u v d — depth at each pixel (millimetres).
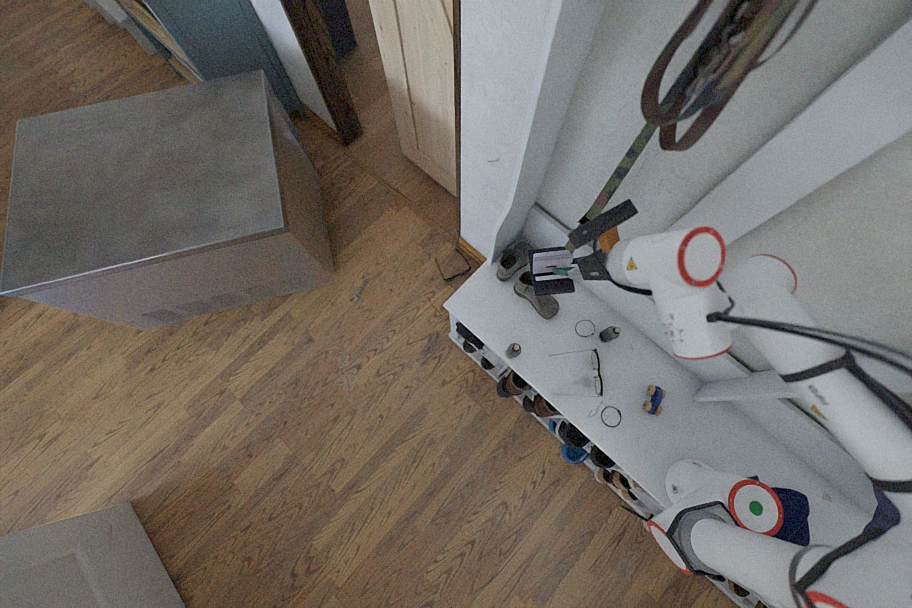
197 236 1101
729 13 399
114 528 1291
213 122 1223
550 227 1006
